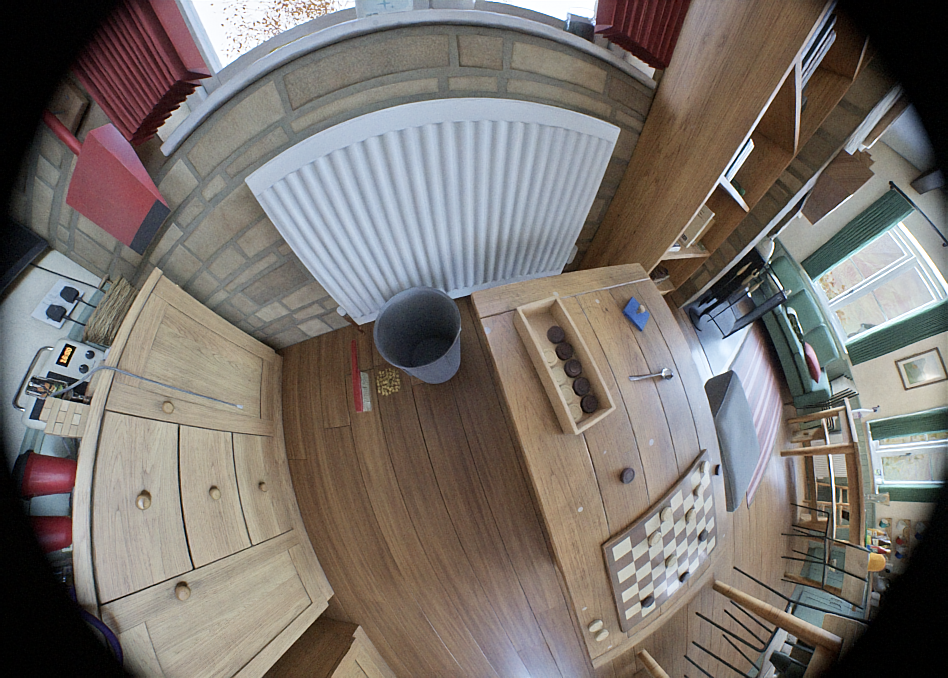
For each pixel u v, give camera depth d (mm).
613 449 254
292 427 590
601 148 291
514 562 408
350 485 523
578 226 539
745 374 666
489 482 568
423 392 702
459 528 484
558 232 554
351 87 136
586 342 338
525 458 266
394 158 255
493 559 418
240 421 343
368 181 277
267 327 577
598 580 132
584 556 166
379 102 189
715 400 365
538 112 218
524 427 278
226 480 181
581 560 163
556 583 336
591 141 276
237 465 251
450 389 710
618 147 352
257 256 333
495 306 366
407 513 501
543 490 234
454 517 504
